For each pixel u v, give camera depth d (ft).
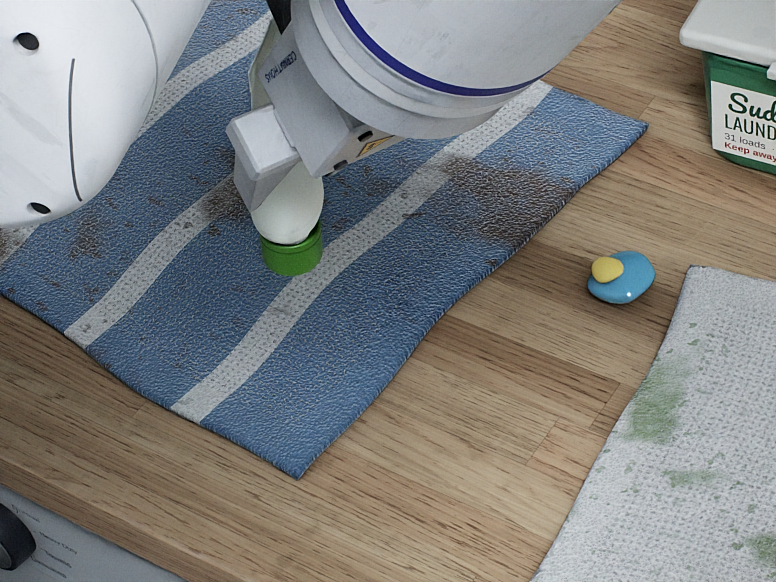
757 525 3.661
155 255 4.363
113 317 4.238
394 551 3.733
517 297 4.166
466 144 4.506
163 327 4.203
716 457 3.786
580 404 3.938
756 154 4.299
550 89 4.602
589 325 4.086
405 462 3.884
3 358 4.208
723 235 4.227
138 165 4.584
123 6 1.550
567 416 3.920
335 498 3.840
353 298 4.198
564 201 4.334
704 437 3.826
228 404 4.022
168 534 3.821
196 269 4.317
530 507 3.771
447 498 3.809
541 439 3.886
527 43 2.062
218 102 4.712
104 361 4.145
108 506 3.887
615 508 3.726
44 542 4.364
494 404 3.964
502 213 4.326
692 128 4.479
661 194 4.337
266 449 3.924
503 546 3.713
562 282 4.182
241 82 4.756
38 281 4.341
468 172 4.438
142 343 4.169
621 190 4.360
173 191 4.506
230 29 4.910
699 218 4.271
